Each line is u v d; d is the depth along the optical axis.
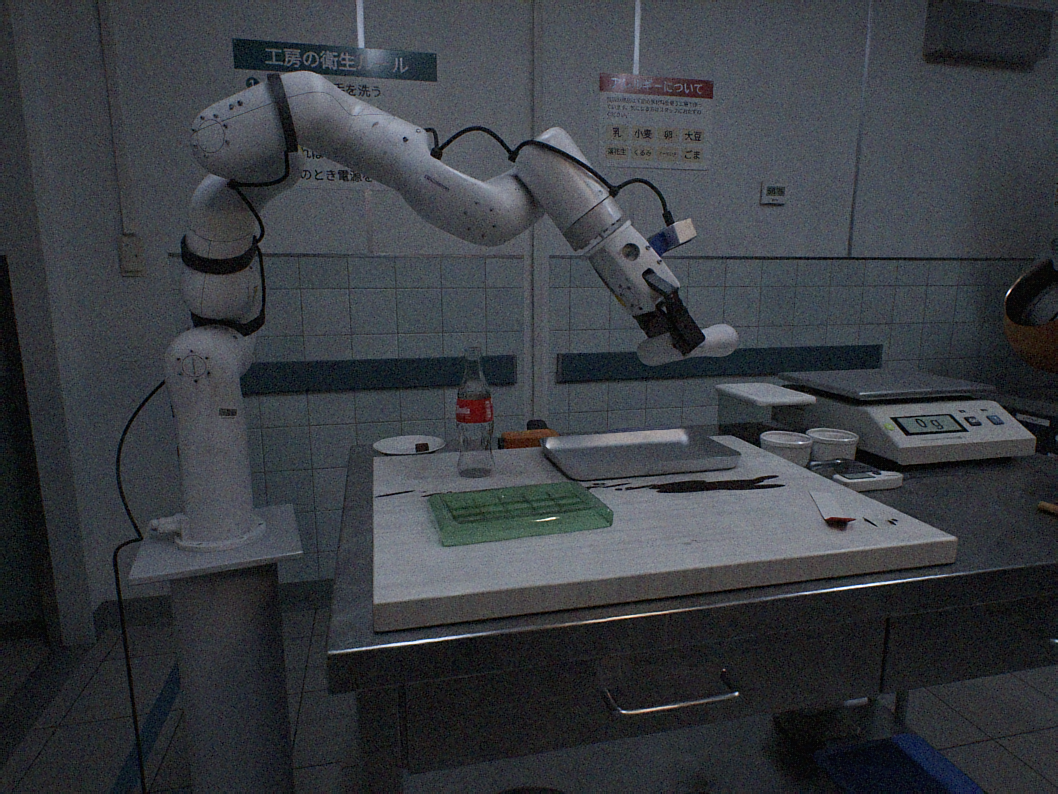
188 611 0.950
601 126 2.244
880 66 2.445
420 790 1.239
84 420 2.045
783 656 0.685
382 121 0.826
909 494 0.921
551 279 2.303
